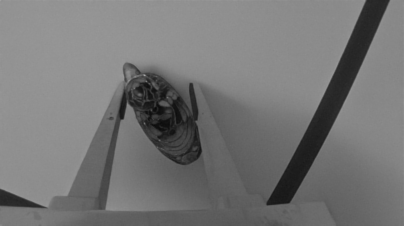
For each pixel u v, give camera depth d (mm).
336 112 191
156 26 158
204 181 191
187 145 158
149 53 162
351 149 203
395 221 238
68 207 74
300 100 185
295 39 172
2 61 149
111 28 155
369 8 172
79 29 152
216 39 165
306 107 187
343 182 211
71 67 157
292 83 180
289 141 192
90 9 149
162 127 152
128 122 172
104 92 165
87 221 54
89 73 160
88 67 159
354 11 172
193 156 164
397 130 206
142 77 130
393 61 187
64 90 160
